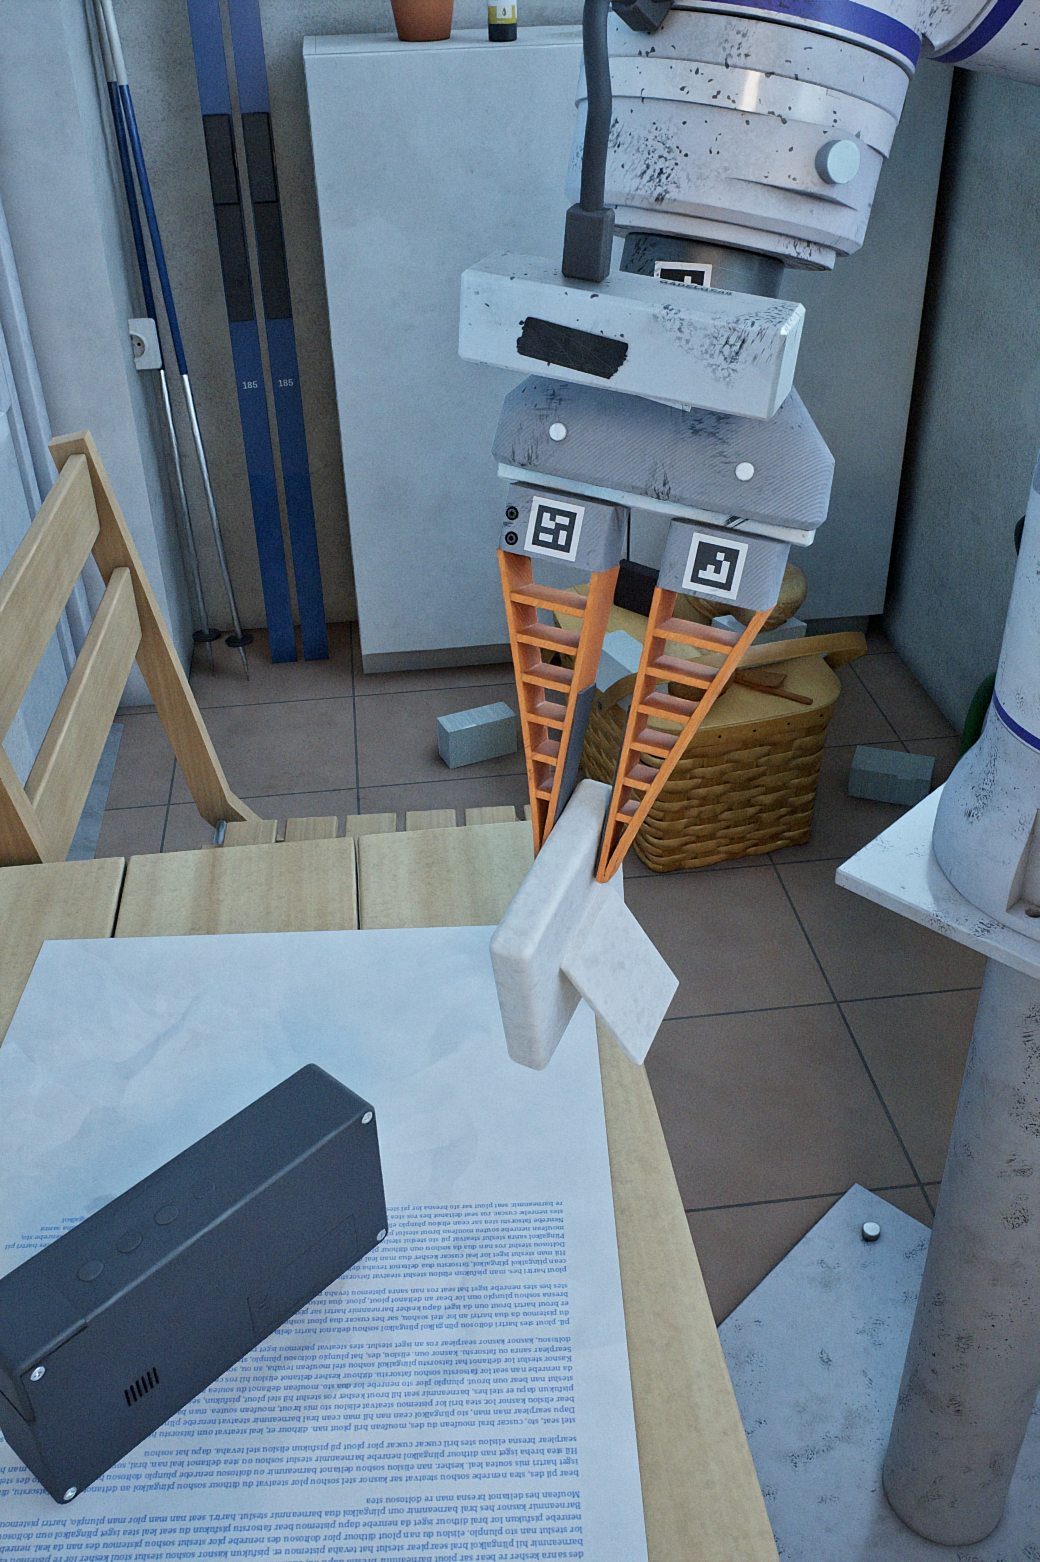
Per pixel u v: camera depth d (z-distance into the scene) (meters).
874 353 2.287
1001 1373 1.077
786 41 0.379
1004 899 0.814
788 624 2.004
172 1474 0.512
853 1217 1.506
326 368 2.484
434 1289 0.575
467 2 2.202
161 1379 0.515
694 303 0.367
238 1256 0.522
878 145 0.406
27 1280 0.486
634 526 2.403
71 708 1.036
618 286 0.374
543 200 2.099
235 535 2.632
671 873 2.044
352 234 2.093
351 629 2.725
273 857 0.831
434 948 0.755
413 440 2.275
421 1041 0.696
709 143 0.389
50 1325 0.471
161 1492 0.506
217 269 2.372
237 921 0.781
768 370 0.361
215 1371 0.538
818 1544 1.216
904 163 2.132
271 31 2.192
